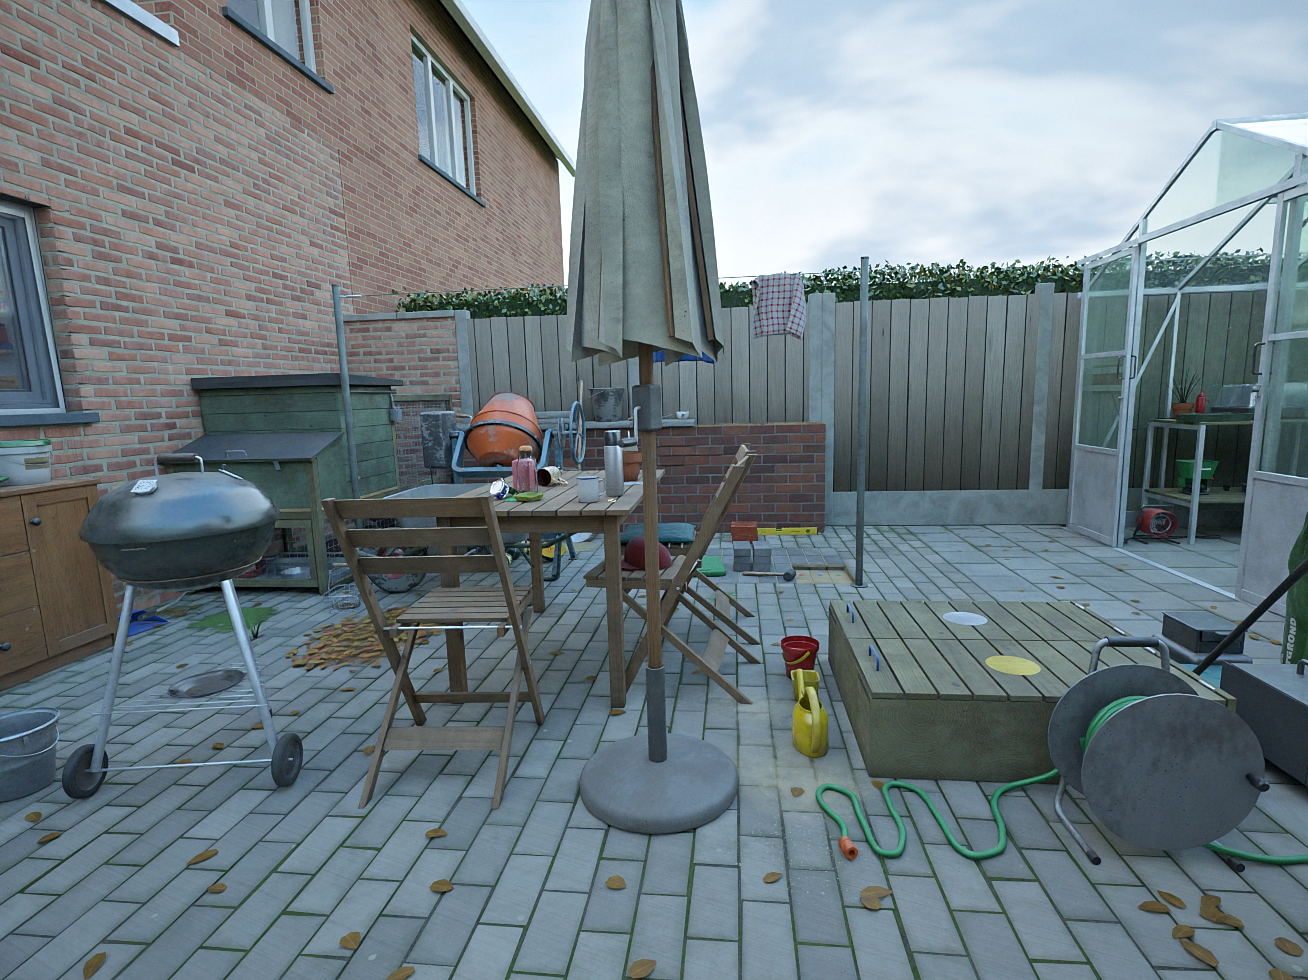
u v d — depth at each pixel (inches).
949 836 65.11
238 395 177.38
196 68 165.94
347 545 72.74
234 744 88.40
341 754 85.07
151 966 53.59
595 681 104.59
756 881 60.86
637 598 146.64
